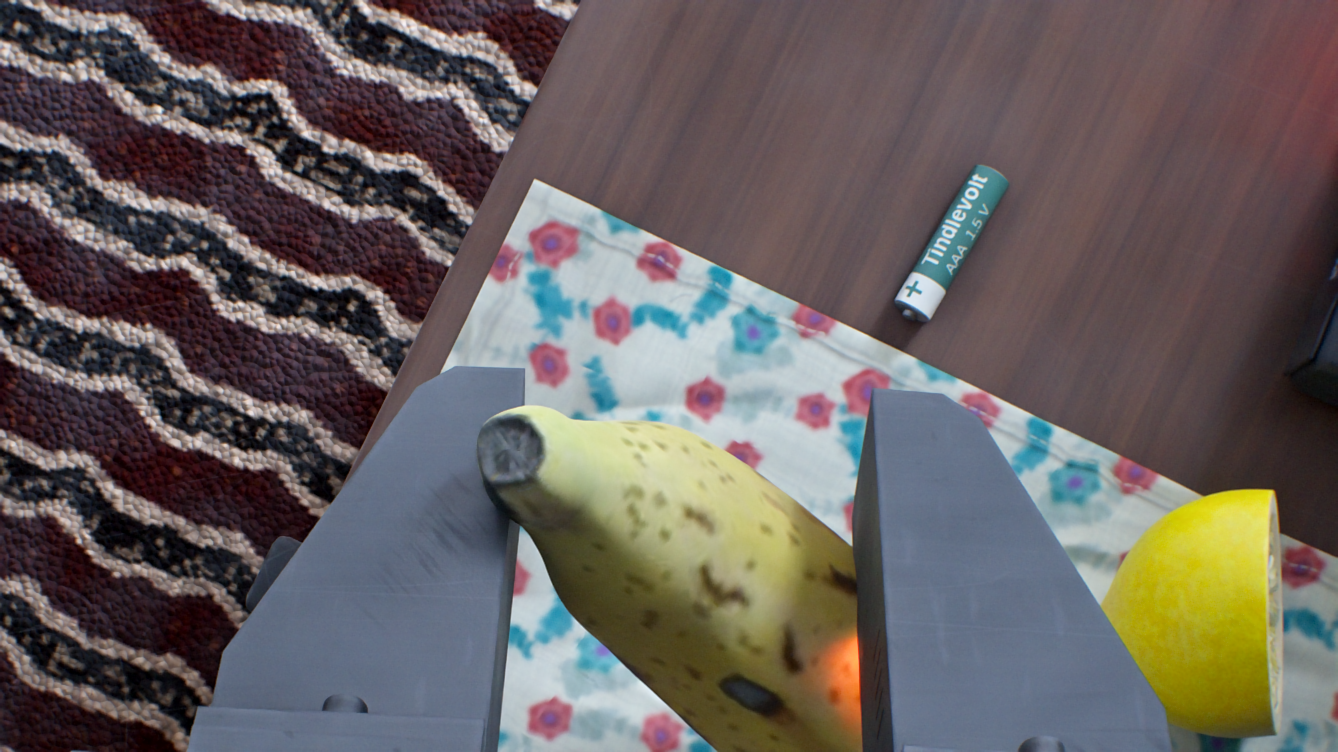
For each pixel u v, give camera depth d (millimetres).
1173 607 531
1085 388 588
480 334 598
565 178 601
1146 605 537
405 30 1142
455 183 1134
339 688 273
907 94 597
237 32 1147
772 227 597
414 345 601
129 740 1122
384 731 260
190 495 1130
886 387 591
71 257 1143
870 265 594
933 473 302
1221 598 525
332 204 1137
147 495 1131
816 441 591
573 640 590
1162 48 594
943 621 283
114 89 1149
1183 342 588
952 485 301
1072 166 593
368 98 1140
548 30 1137
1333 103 590
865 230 595
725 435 592
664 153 600
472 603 283
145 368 1136
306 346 1132
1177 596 531
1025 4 597
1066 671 277
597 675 589
